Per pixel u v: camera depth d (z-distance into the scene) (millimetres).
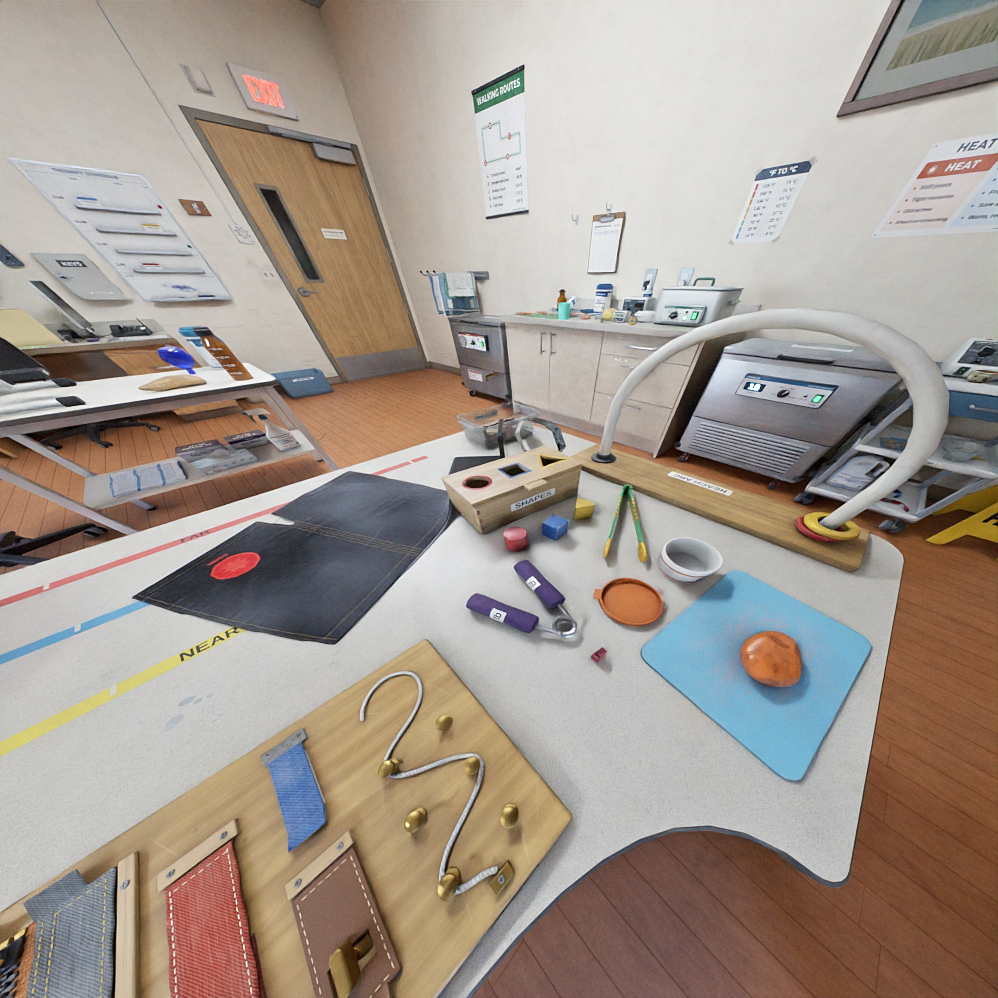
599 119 1515
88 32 1649
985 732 793
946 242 1132
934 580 1193
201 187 2156
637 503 535
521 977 516
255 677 302
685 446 1847
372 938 173
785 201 1309
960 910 570
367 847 203
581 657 317
